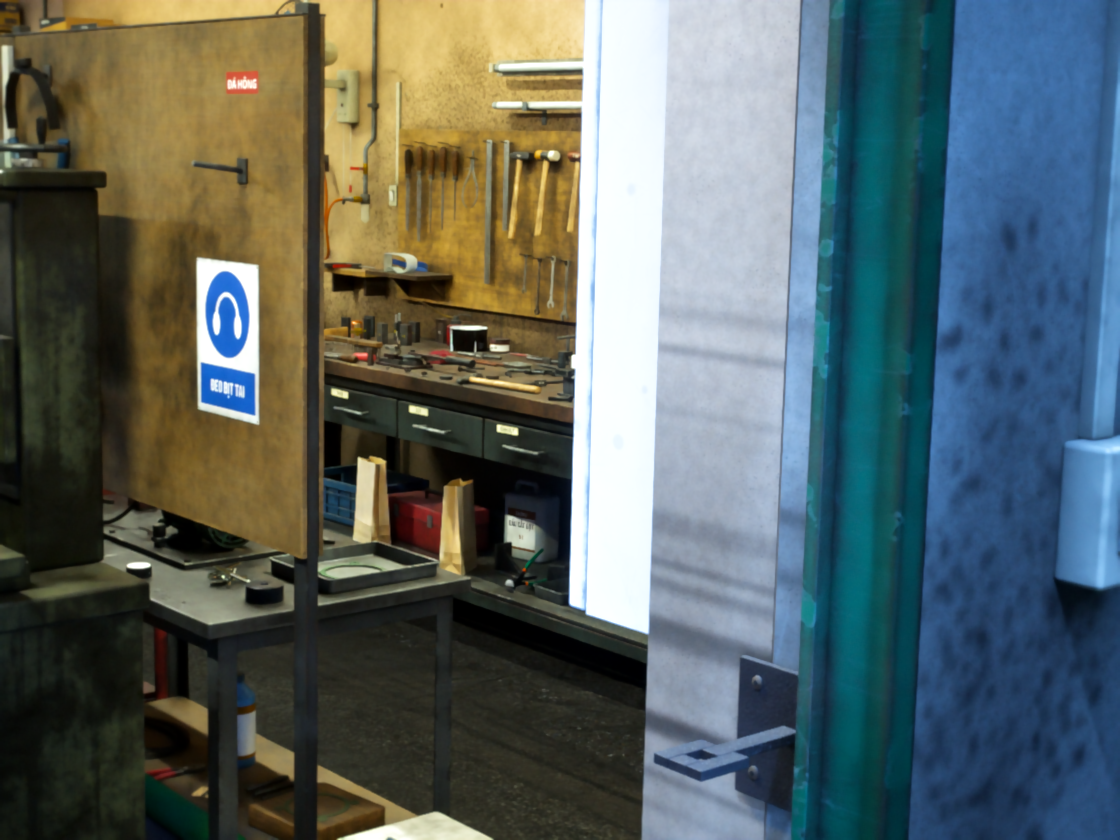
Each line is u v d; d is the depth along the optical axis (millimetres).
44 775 2984
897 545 886
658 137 1104
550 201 6205
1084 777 1031
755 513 990
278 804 3619
